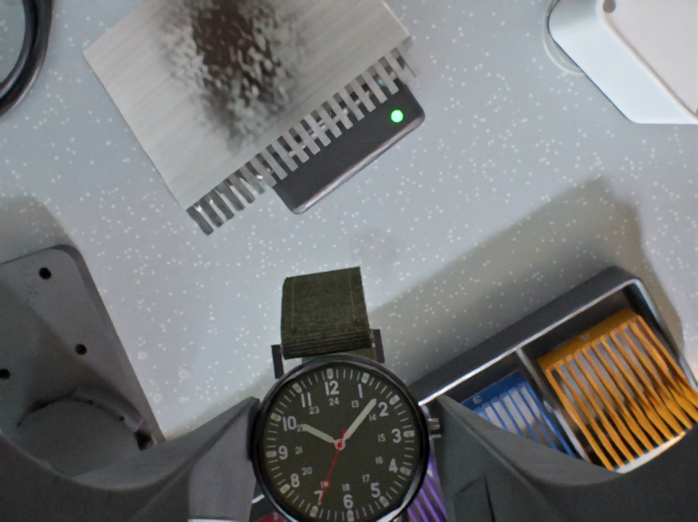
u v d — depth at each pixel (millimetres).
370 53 92
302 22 94
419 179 278
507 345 279
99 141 271
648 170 280
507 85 269
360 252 286
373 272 289
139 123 99
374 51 92
